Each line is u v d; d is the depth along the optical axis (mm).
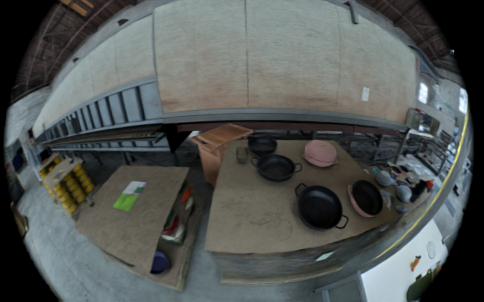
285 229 565
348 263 847
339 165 894
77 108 1788
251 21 1201
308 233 531
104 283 516
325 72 1425
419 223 141
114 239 629
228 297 772
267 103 1702
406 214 724
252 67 1493
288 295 738
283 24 1187
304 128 2199
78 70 1364
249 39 1322
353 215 547
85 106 1843
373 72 1269
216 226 597
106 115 1965
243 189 763
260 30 1255
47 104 1591
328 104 1630
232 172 903
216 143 1564
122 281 661
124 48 1355
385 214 479
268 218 618
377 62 1169
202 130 2318
